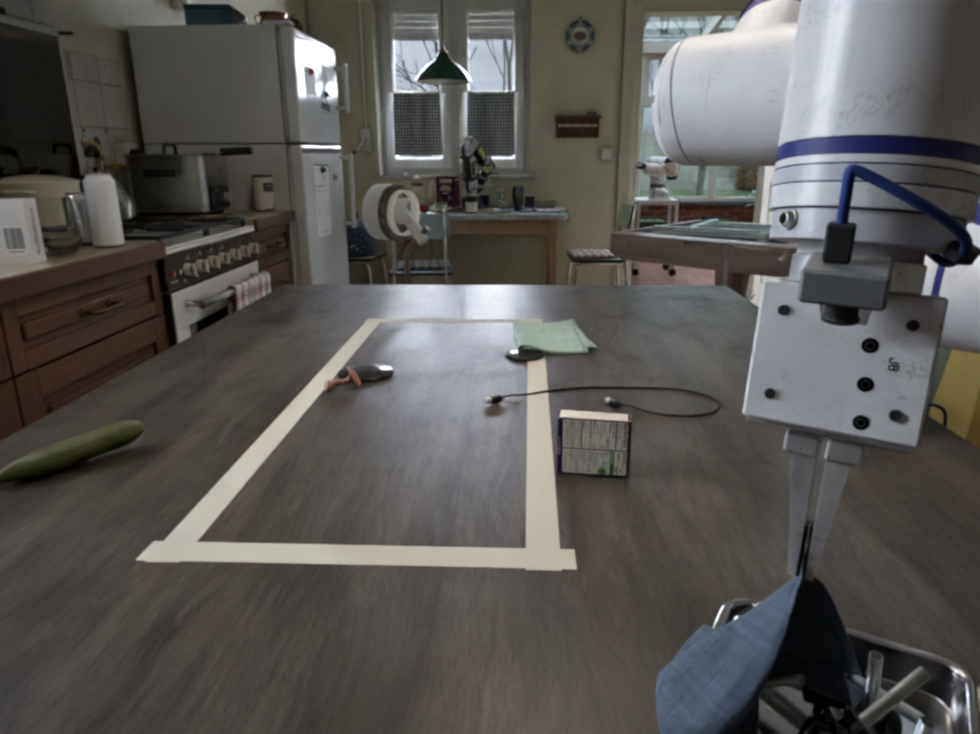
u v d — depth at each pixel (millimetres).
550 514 739
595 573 635
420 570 640
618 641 546
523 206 4951
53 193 1829
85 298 1490
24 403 1297
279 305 1772
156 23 2844
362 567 645
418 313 1678
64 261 1406
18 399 1284
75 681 507
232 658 529
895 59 323
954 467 847
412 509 750
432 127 5002
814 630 417
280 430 966
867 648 509
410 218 3295
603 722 468
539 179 4990
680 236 3444
